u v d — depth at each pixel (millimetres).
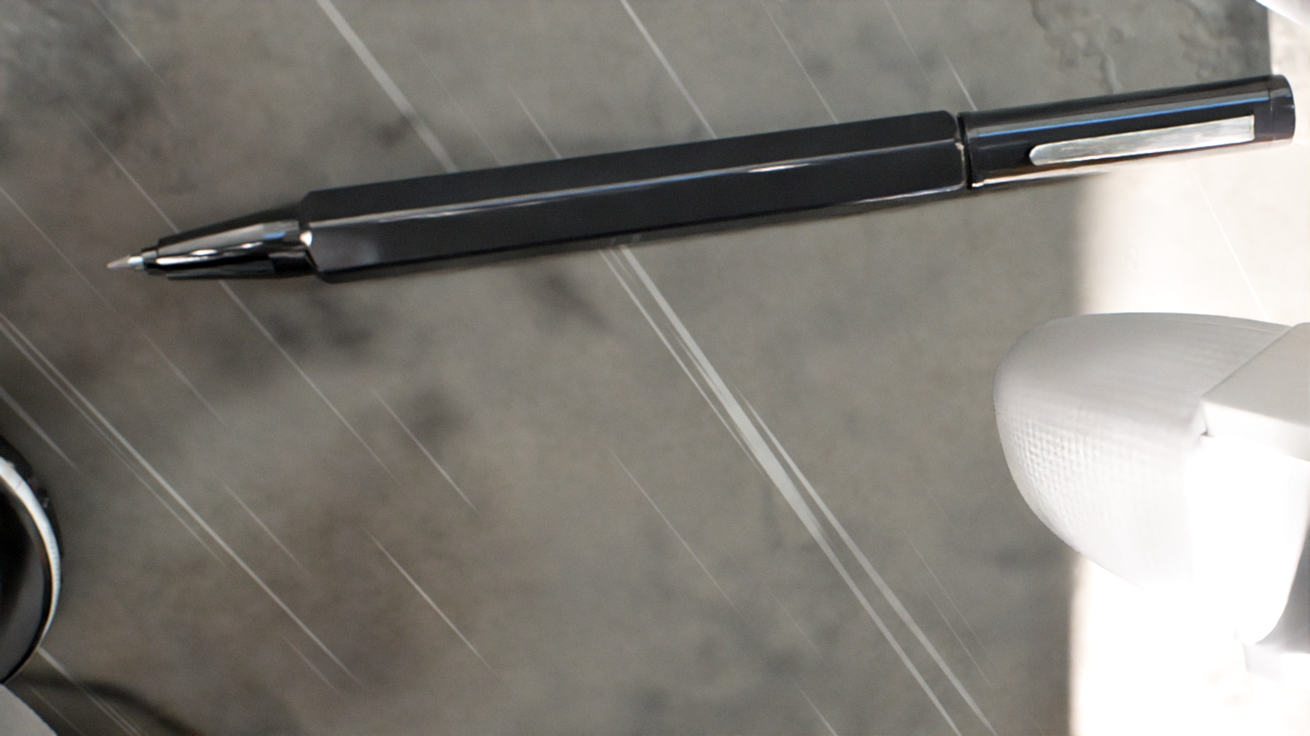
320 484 243
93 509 237
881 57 234
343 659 256
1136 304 260
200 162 220
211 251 216
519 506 251
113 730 252
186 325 229
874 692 280
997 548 274
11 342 224
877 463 262
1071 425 148
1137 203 253
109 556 240
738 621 269
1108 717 294
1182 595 148
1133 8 240
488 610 258
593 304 240
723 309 245
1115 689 292
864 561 269
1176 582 147
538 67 224
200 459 237
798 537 264
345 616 253
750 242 242
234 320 230
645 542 259
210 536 242
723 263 242
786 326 249
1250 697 299
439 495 248
